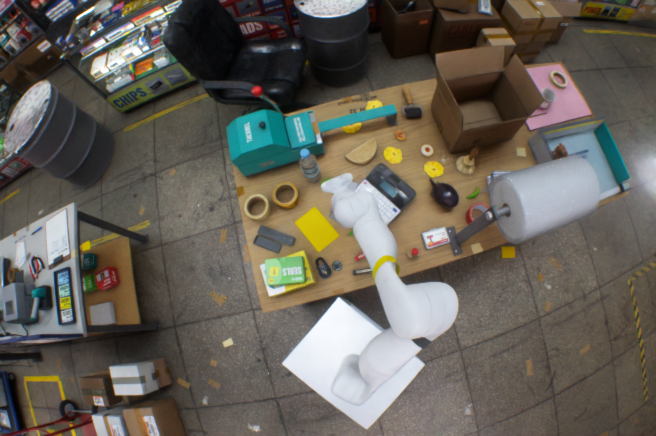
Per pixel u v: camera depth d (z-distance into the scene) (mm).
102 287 1908
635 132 2045
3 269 1397
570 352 1743
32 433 1937
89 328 1398
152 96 2490
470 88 1237
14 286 1249
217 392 1947
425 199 1249
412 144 1309
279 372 1947
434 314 491
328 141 1350
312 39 1923
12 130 1723
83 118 2121
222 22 1696
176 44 1426
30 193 2568
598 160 1189
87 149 2197
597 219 1932
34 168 2644
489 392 1766
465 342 1869
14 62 2495
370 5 2172
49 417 1974
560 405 1657
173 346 2050
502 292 1914
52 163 1973
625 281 1788
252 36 2227
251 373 1961
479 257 1987
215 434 1872
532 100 1031
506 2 1805
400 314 503
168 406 1844
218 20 1670
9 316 1211
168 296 2140
